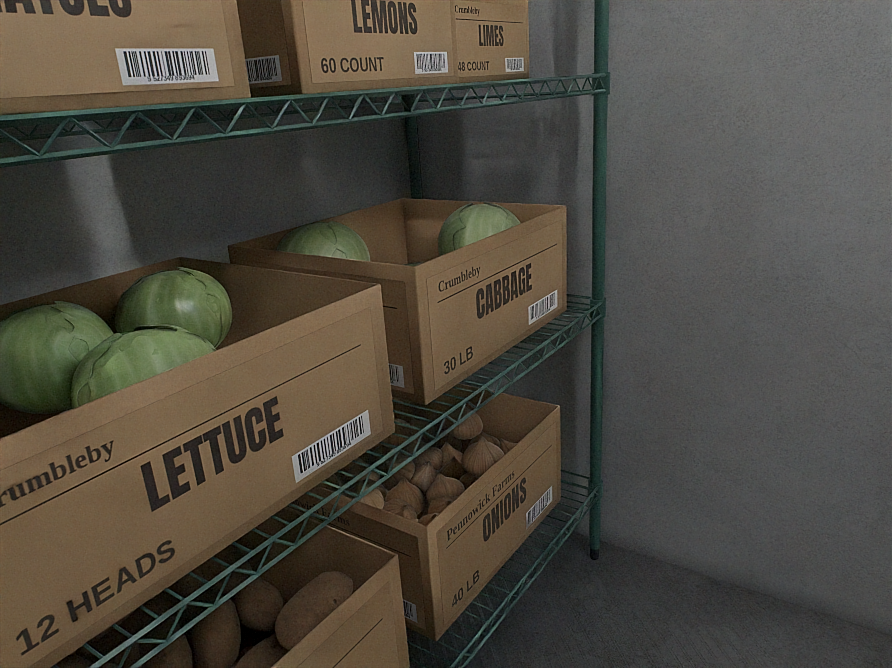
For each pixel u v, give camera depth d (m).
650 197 1.298
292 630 0.878
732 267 1.253
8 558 0.511
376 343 0.832
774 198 1.177
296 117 1.258
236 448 0.675
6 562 0.510
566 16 1.280
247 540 1.154
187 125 1.078
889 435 1.192
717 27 1.143
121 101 0.571
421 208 1.423
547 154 1.390
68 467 0.538
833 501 1.284
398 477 1.374
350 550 0.994
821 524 1.311
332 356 0.770
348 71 0.767
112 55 0.559
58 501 0.536
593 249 1.318
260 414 0.694
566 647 1.327
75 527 0.550
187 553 0.645
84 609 0.567
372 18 0.786
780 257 1.201
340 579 0.953
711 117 1.193
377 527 1.092
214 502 0.662
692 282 1.304
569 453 1.597
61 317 0.771
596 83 1.178
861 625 1.329
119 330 0.881
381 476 1.395
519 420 1.441
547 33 1.310
